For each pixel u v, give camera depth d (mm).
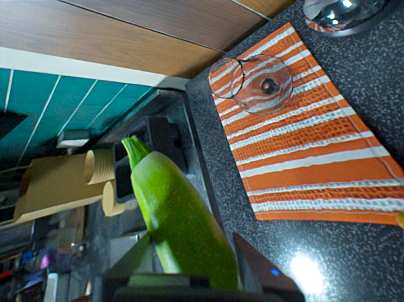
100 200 906
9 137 661
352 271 259
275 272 167
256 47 379
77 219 1091
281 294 146
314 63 304
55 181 736
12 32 311
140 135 582
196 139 514
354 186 258
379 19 258
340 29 270
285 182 313
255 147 354
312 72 304
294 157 307
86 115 634
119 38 361
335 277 269
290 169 309
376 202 246
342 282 264
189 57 459
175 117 575
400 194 235
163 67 474
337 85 283
